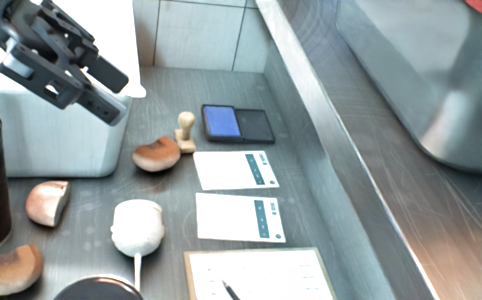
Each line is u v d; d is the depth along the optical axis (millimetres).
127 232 788
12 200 878
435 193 319
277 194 1001
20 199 883
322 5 518
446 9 568
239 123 1130
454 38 510
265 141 1116
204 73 1295
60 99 420
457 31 525
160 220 822
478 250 287
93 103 446
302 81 431
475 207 316
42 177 931
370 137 354
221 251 864
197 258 843
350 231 861
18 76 400
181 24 1272
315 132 1011
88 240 841
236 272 835
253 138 1119
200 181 992
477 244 291
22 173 911
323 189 968
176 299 784
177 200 944
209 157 1050
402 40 486
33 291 754
